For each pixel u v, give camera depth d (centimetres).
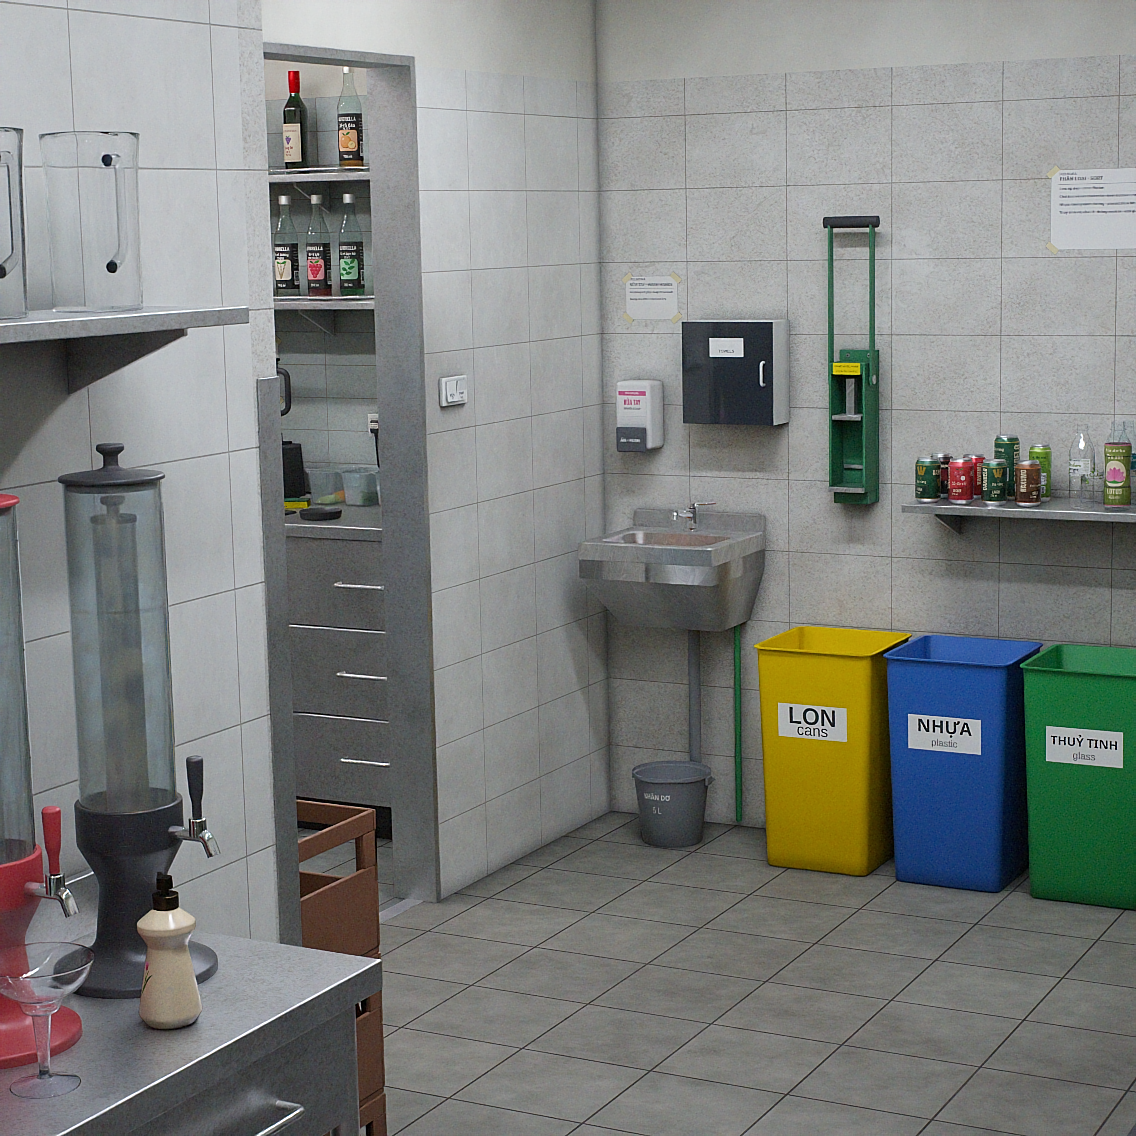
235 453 326.2
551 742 629.9
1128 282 571.9
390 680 575.1
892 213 598.4
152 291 307.6
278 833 340.3
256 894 336.6
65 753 296.8
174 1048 256.3
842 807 591.9
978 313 591.3
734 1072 459.5
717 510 634.8
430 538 567.0
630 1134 429.5
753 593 630.0
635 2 624.2
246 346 327.2
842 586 620.4
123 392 303.4
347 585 619.8
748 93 612.5
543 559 620.1
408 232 553.5
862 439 610.2
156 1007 261.4
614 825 649.0
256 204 327.5
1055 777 563.1
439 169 561.5
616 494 649.1
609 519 651.3
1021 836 589.8
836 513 618.1
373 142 554.5
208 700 323.7
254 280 328.1
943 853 580.8
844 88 599.6
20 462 286.2
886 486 610.2
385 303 559.5
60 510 293.4
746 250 619.4
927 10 586.1
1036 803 566.6
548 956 534.5
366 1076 381.2
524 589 611.5
